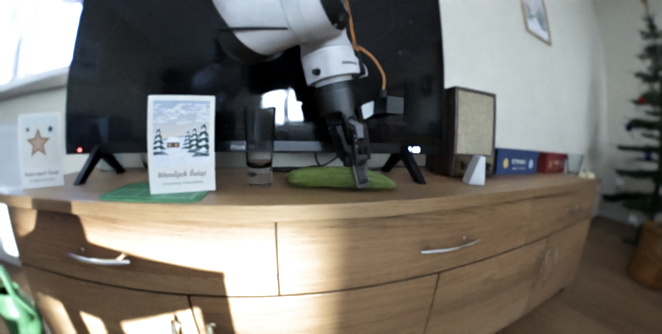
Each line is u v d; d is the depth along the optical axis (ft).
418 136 1.820
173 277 0.982
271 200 1.085
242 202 1.026
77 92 1.168
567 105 3.715
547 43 3.324
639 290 1.427
